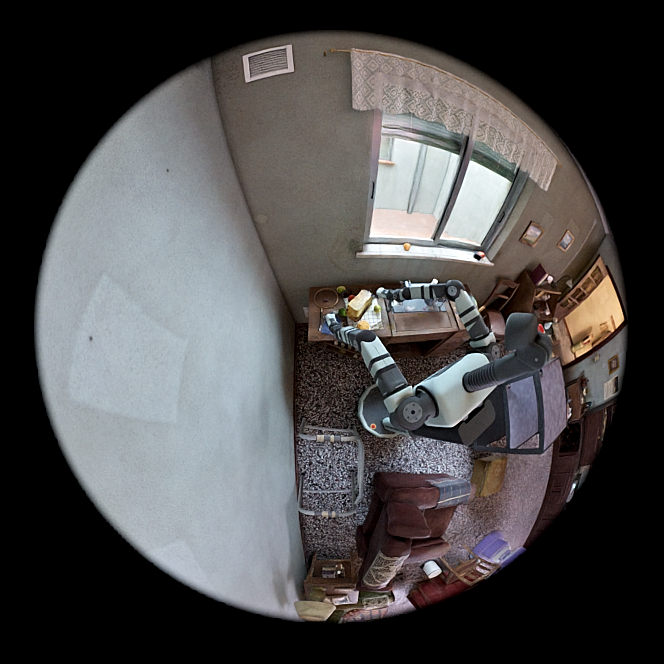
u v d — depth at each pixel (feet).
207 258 1.676
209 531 0.693
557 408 1.614
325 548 2.916
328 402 5.529
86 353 0.322
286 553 1.787
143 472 0.477
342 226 3.145
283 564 1.382
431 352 5.278
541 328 3.359
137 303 0.792
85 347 0.318
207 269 1.696
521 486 2.551
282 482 3.143
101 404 0.365
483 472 3.146
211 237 1.699
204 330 1.660
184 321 1.347
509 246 3.031
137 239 0.695
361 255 3.720
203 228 1.518
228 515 1.120
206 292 1.703
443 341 4.529
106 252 0.434
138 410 0.679
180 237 1.188
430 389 1.560
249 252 2.814
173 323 1.198
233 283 2.320
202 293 1.630
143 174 0.488
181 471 0.862
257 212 2.697
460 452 4.314
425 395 1.519
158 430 0.810
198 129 0.772
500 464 2.917
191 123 0.614
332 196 2.566
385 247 3.804
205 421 1.438
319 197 2.573
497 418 4.124
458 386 1.442
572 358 4.726
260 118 1.192
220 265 1.961
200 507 0.822
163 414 0.918
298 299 5.267
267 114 1.156
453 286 1.942
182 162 0.851
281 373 4.442
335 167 2.086
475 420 1.388
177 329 1.248
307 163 1.999
